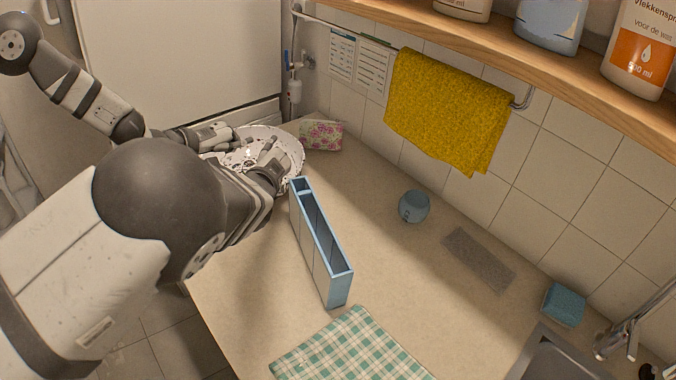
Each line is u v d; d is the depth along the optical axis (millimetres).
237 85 1003
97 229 128
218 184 182
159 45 784
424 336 466
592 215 441
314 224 632
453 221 695
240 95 1028
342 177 822
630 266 375
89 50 666
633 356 250
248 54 976
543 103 486
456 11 421
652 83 231
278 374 400
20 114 1056
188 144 559
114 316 115
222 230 175
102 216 135
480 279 557
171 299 1311
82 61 1171
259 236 655
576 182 461
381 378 403
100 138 1374
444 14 440
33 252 107
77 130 1278
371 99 865
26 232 111
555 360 397
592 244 446
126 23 699
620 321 388
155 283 142
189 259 151
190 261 152
